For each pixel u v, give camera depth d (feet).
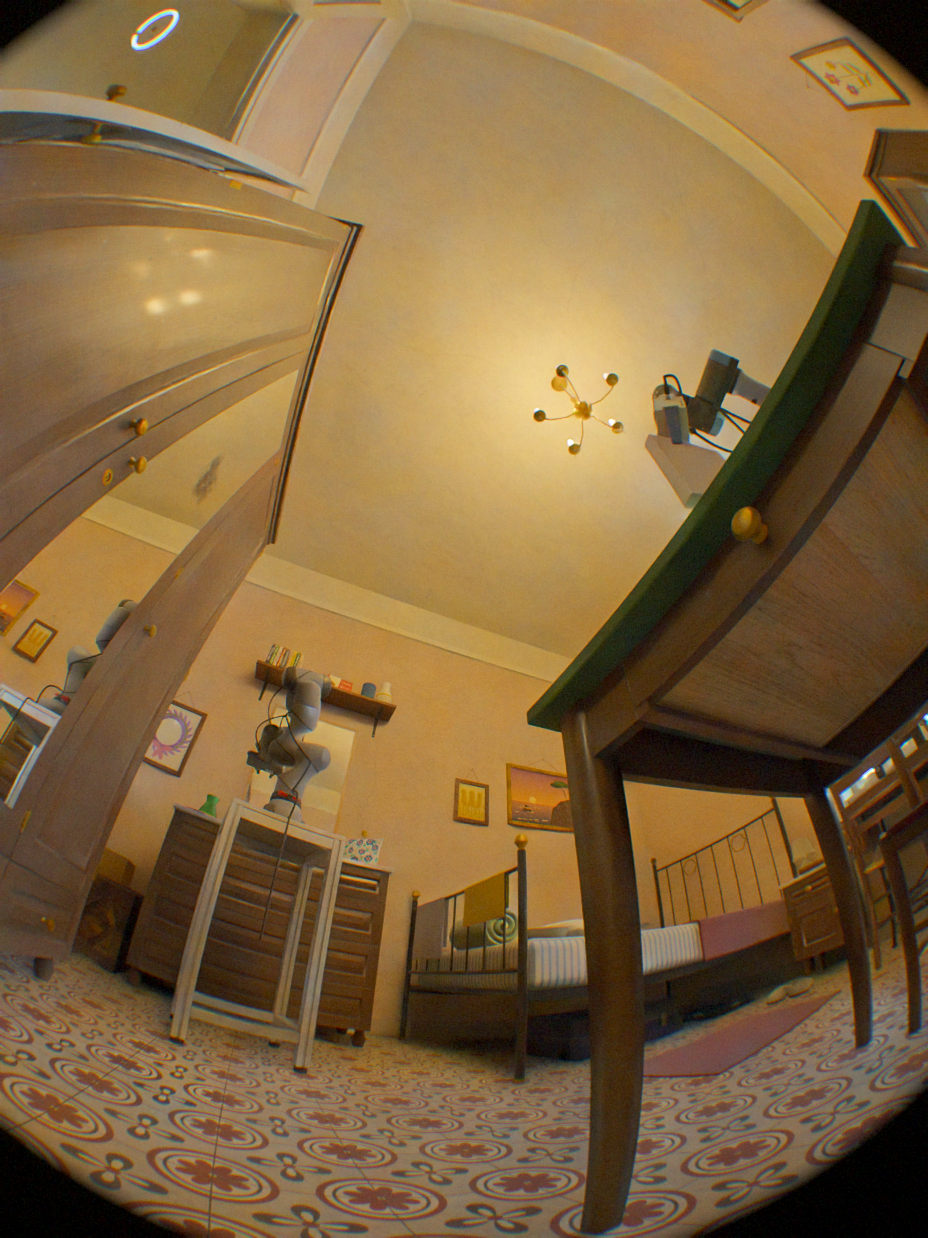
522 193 6.212
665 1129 0.681
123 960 3.376
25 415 1.128
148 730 3.635
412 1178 0.522
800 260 5.729
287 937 3.806
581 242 6.772
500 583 12.447
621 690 1.579
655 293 7.227
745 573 1.128
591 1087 0.643
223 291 2.280
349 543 11.910
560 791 9.980
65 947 1.713
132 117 0.888
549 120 4.965
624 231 6.452
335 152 5.608
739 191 5.110
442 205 6.514
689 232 6.142
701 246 6.287
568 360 8.486
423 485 10.695
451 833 8.251
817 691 1.405
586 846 1.363
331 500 11.093
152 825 5.887
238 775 7.421
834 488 0.851
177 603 3.725
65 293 1.011
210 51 2.801
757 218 5.421
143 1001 2.426
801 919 3.858
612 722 1.558
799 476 0.972
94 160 0.645
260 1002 3.512
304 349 4.600
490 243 7.005
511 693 12.011
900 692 1.662
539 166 5.755
